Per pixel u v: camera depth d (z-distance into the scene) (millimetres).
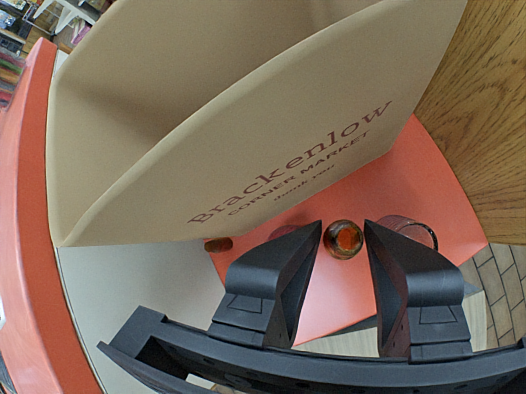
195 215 184
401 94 141
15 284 130
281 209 329
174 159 99
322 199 341
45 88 216
